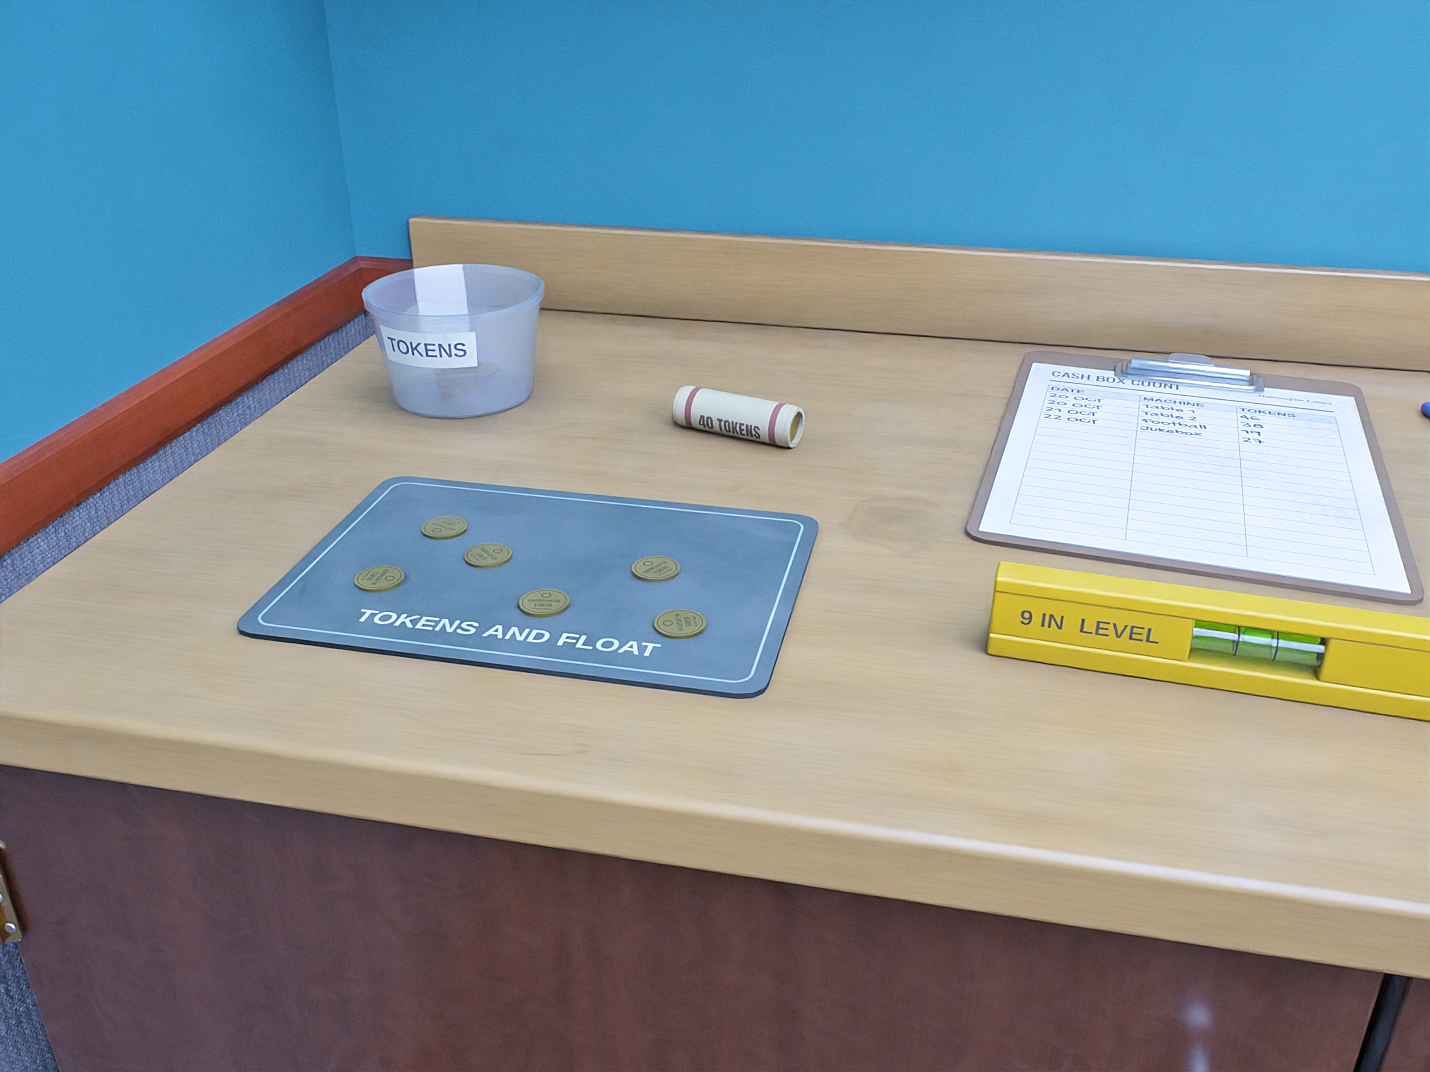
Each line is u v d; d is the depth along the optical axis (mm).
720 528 712
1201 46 893
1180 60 900
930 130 956
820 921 542
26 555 748
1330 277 924
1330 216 925
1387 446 822
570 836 529
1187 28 890
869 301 1003
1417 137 891
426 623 623
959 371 940
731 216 1017
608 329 1022
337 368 942
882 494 757
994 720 559
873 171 978
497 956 593
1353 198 917
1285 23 876
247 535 710
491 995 606
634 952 574
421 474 780
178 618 632
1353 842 490
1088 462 789
